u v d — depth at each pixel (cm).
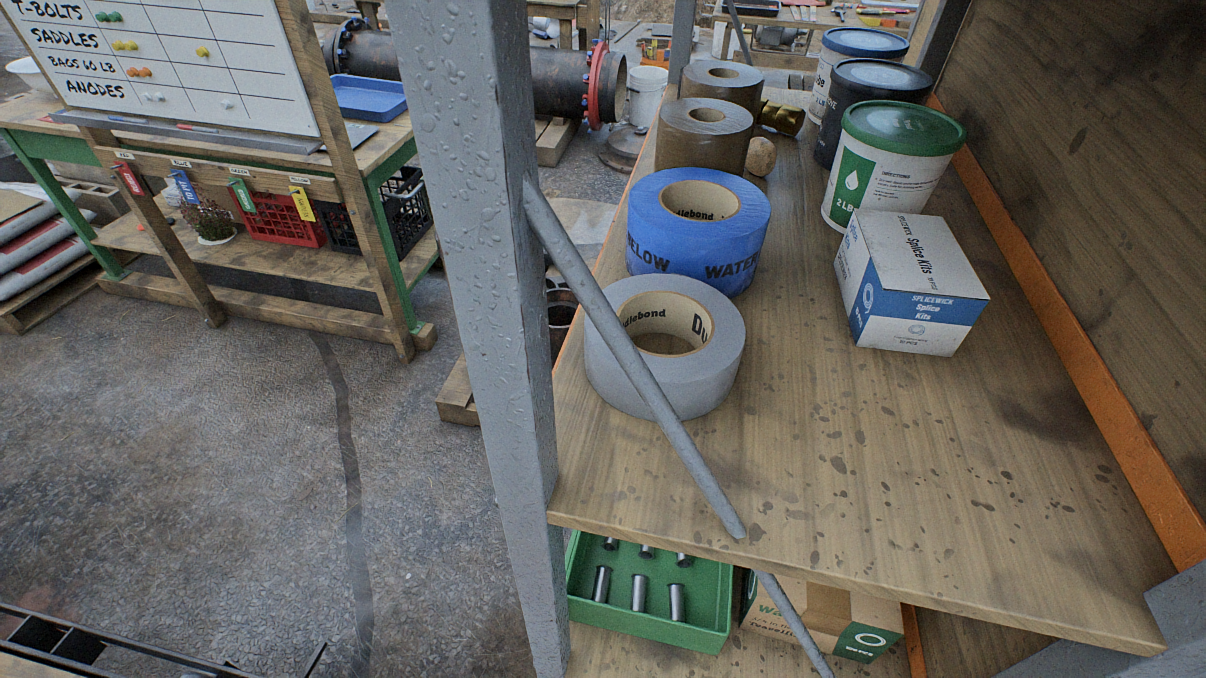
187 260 223.2
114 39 153.6
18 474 187.4
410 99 18.3
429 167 20.0
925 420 43.3
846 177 59.6
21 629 88.3
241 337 239.1
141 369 223.9
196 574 164.4
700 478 31.9
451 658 149.7
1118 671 34.5
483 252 22.1
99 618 154.8
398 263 211.6
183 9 143.1
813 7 377.5
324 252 236.9
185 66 154.5
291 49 145.6
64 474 187.8
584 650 66.3
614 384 41.5
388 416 209.7
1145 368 40.4
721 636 61.4
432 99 18.1
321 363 229.0
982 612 33.2
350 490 186.1
